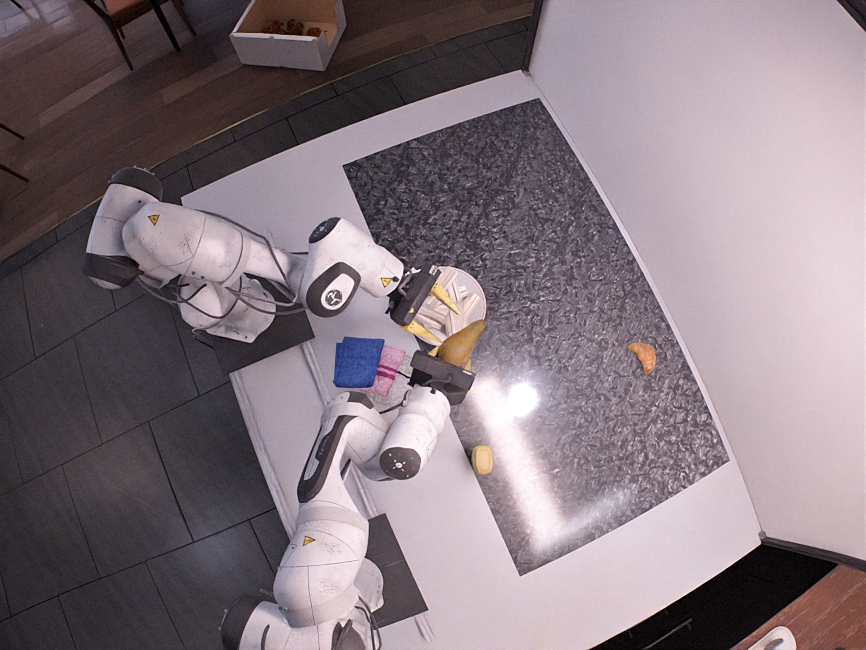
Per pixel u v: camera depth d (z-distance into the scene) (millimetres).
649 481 1331
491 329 1444
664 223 1301
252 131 2544
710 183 1044
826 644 1142
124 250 744
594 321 1448
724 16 759
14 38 2852
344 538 688
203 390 2206
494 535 1305
